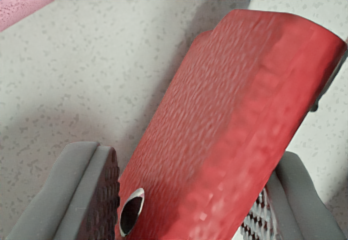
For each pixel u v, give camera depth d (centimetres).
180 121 9.8
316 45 6.8
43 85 14.7
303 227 6.5
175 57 14.9
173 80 13.8
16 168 15.3
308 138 16.1
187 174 8.0
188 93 10.2
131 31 14.5
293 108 7.0
